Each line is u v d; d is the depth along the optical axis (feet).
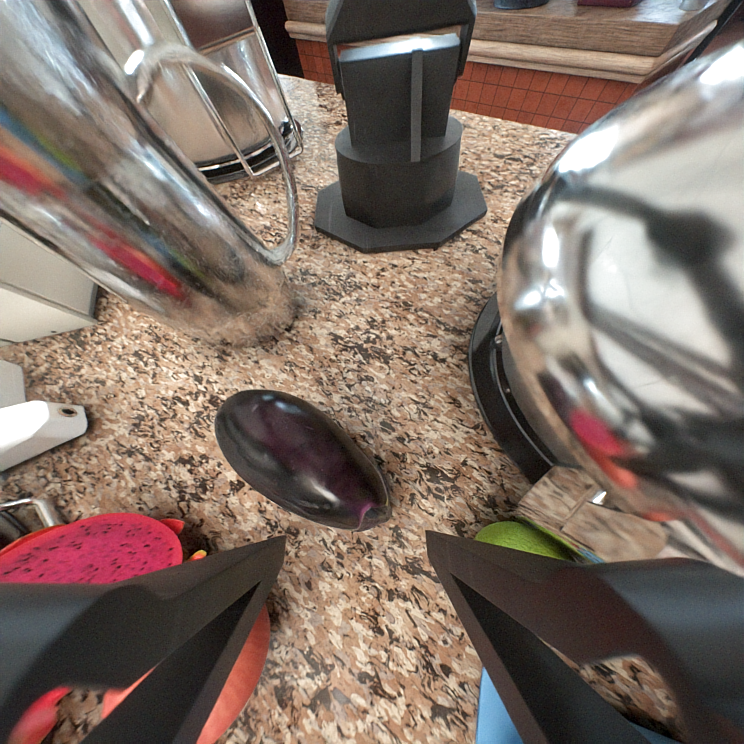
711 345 0.195
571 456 0.475
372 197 0.860
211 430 0.734
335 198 1.082
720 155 0.229
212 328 0.655
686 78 0.315
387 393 0.726
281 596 0.556
